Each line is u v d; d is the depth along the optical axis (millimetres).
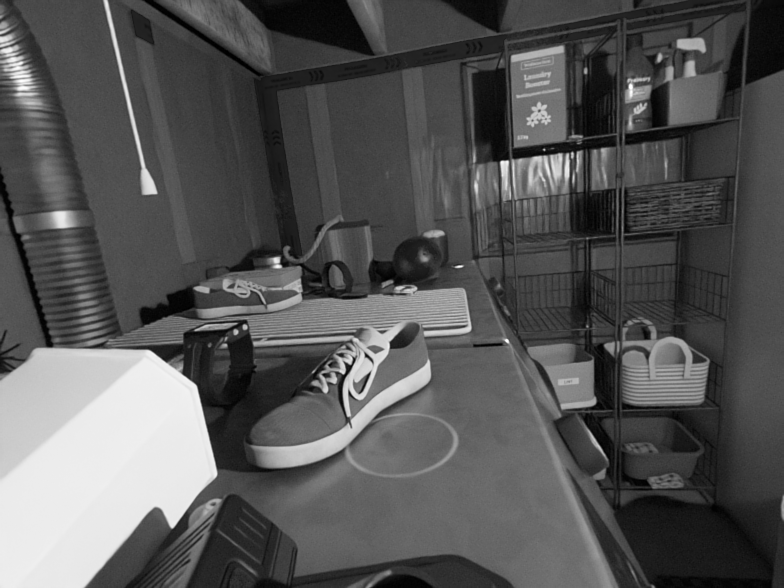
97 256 702
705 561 1246
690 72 1195
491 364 420
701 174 1397
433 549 203
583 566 185
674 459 1431
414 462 274
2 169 625
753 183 1162
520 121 1273
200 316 728
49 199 639
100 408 172
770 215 1109
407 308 689
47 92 631
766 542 1220
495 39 1467
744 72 1129
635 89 1225
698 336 1488
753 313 1201
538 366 846
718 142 1297
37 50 611
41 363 198
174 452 196
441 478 255
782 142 1051
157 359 202
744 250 1218
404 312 624
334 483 262
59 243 651
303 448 272
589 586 176
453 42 1490
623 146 1214
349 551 208
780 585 762
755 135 1140
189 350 372
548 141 1269
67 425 159
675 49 1197
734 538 1312
